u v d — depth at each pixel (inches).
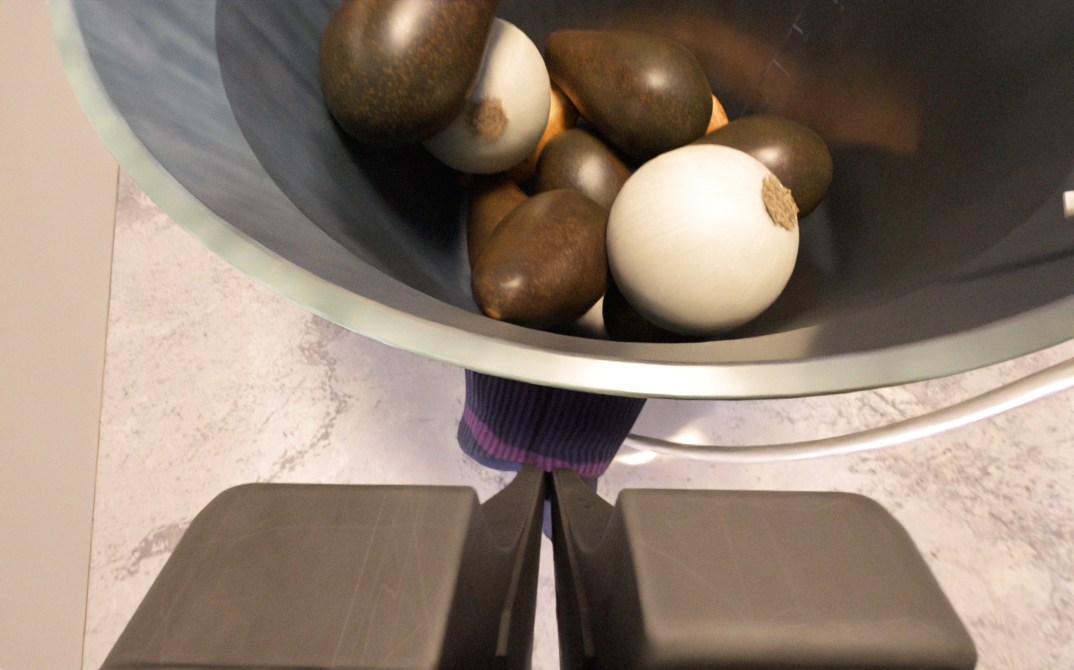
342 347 13.05
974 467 11.16
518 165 12.80
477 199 11.67
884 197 8.41
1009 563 10.50
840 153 10.19
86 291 13.29
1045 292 3.19
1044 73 6.10
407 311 3.30
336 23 7.42
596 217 8.51
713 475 11.44
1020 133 6.02
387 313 3.21
